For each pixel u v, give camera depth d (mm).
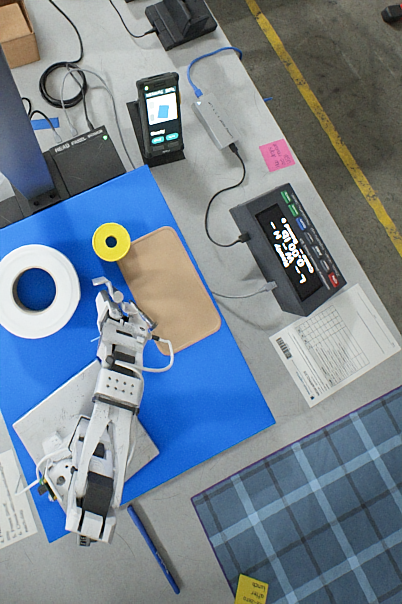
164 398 704
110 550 704
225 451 738
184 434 692
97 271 752
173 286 745
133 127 869
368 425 746
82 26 928
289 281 715
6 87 311
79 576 695
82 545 695
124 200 781
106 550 704
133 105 880
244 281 804
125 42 919
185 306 737
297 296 709
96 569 698
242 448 739
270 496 721
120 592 691
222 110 856
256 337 781
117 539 707
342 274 807
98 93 892
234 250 817
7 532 709
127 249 734
